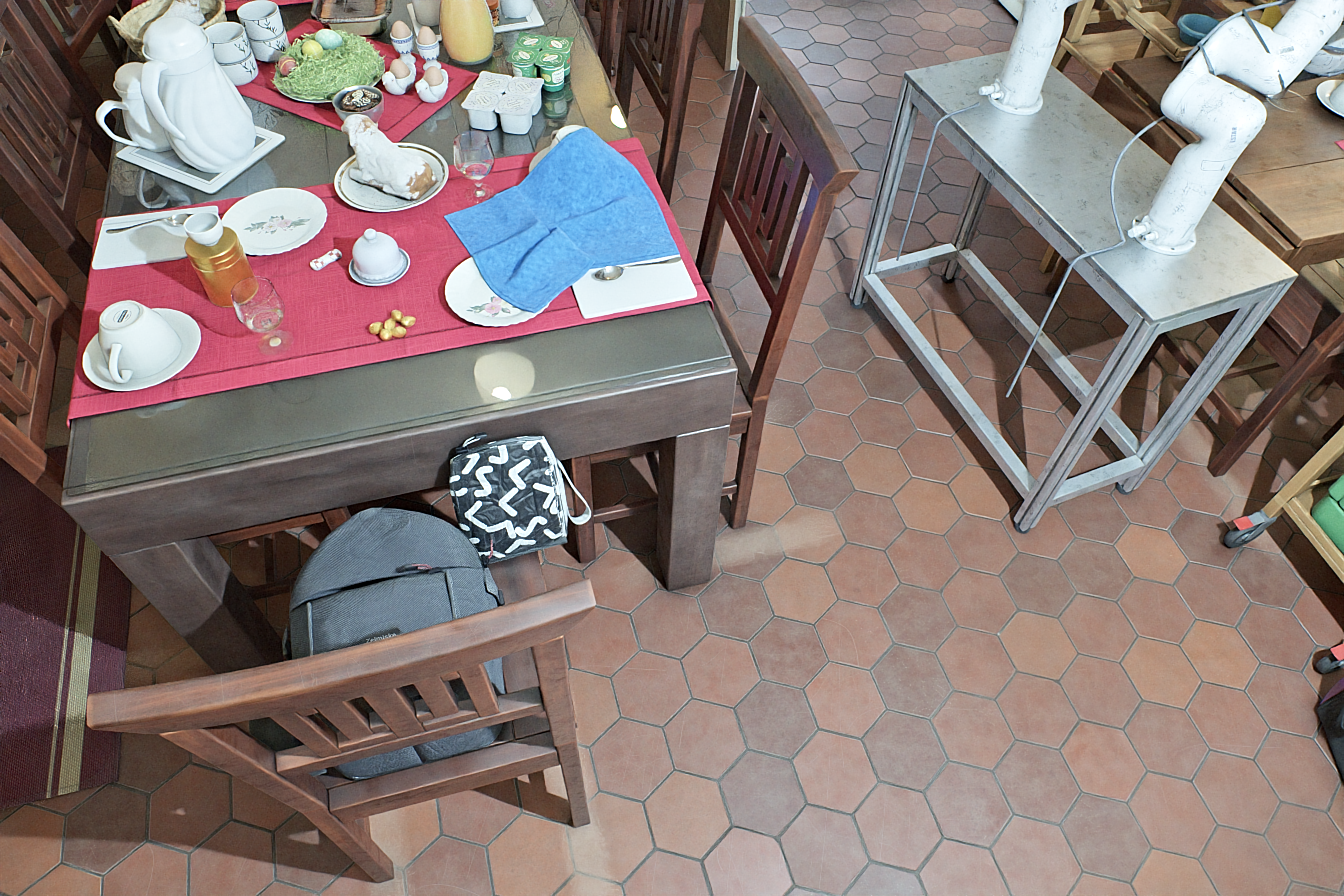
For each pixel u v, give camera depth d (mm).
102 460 1409
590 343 1589
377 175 1771
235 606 1748
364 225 1752
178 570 1561
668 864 1779
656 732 1939
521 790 1857
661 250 1712
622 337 1600
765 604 2131
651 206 1801
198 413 1471
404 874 1754
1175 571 2215
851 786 1880
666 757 1907
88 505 1374
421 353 1552
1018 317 2541
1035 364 2624
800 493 2326
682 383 1550
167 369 1499
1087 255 1763
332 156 1896
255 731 1308
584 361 1563
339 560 1420
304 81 1948
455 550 1449
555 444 1582
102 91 3341
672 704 1978
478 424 1484
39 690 1944
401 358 1556
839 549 2230
